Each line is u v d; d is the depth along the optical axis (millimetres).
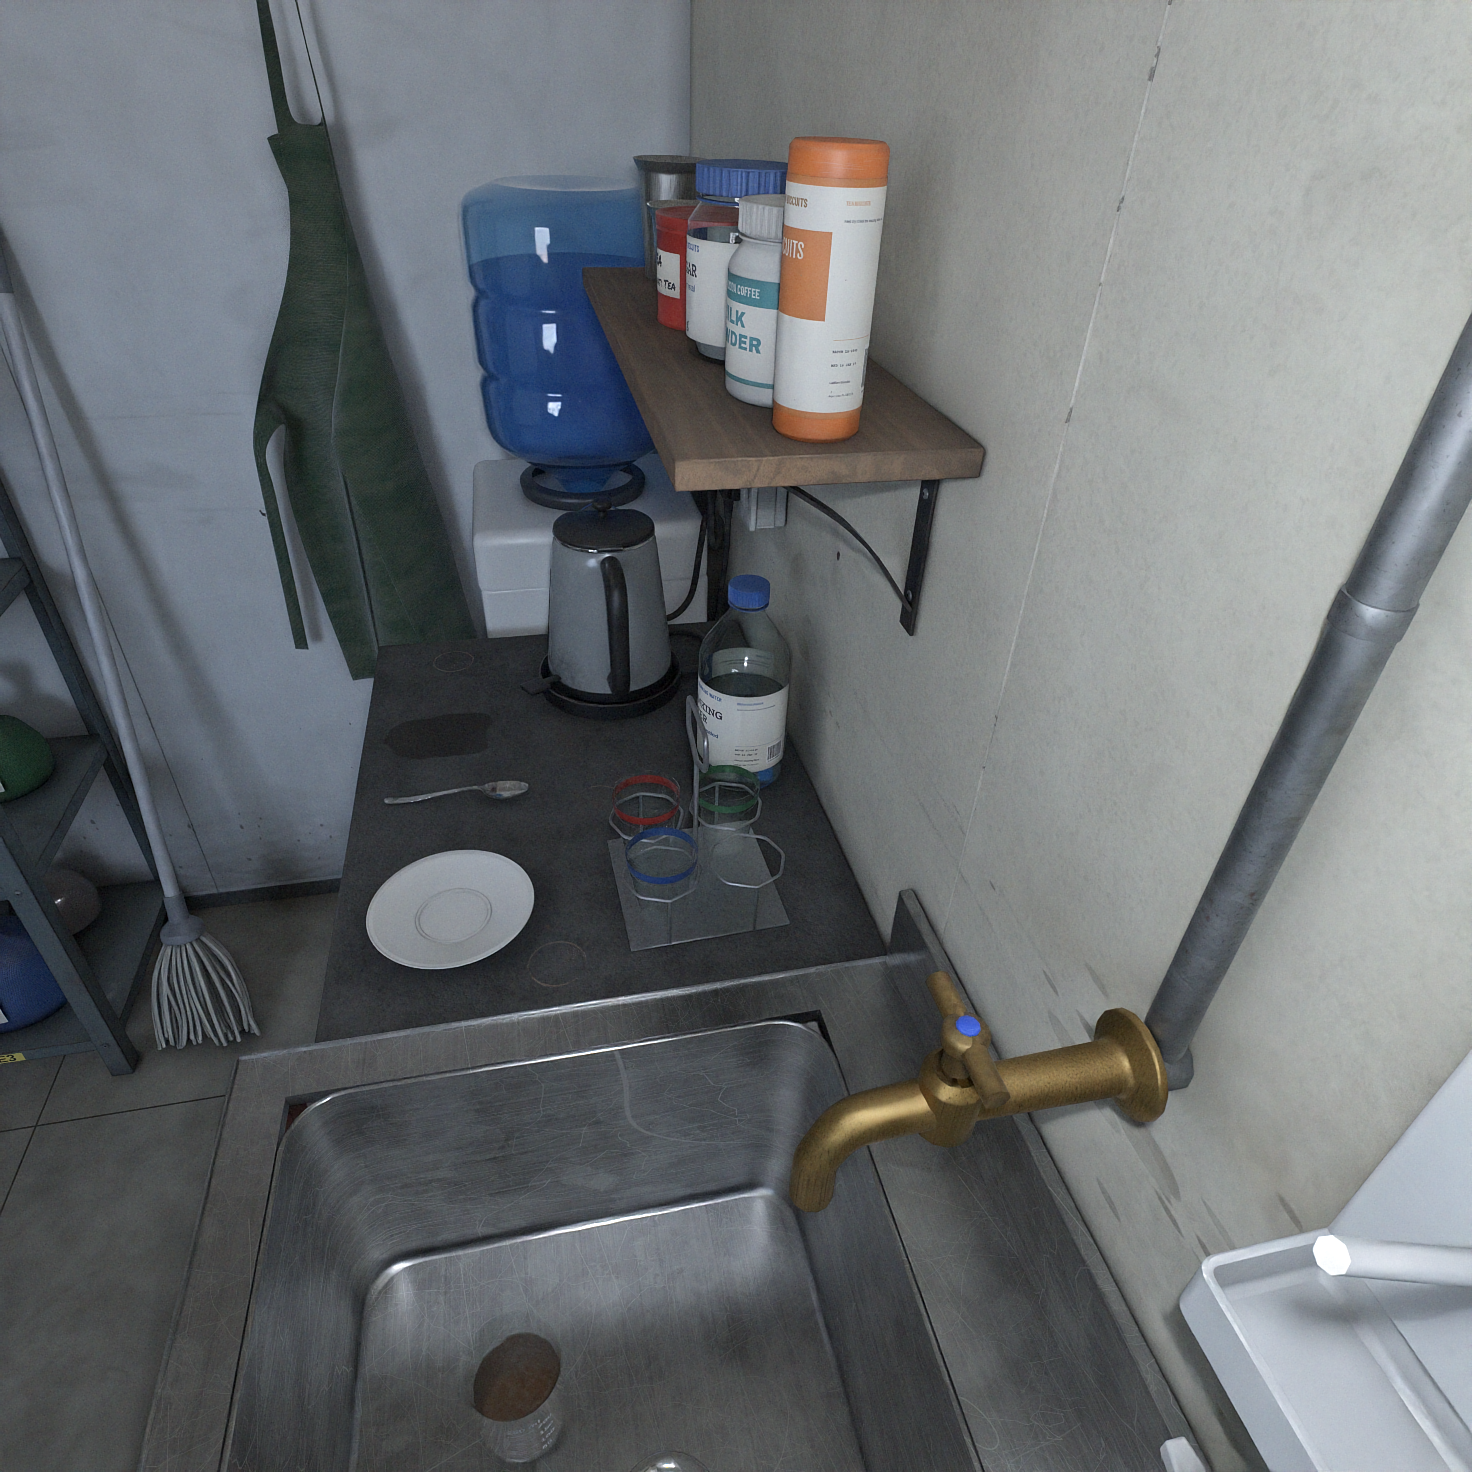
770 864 954
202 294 1360
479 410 1537
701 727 796
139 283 1336
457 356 1483
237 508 1543
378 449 1431
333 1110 722
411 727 1119
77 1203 1487
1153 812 468
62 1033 1623
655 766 1078
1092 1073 444
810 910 905
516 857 949
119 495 1492
